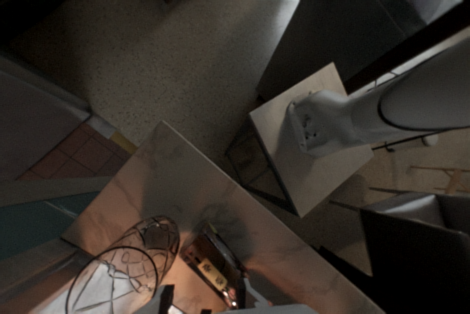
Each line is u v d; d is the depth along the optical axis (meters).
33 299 0.154
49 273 0.179
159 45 1.145
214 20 1.258
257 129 0.384
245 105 1.286
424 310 0.920
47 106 0.807
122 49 1.086
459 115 0.176
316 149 0.372
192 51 1.202
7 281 0.146
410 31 0.498
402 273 0.969
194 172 0.237
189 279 0.227
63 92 0.861
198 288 0.230
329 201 1.435
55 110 0.843
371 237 1.098
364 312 0.299
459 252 0.753
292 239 0.272
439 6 0.483
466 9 0.434
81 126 1.007
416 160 1.730
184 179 0.233
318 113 0.336
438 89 0.177
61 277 0.177
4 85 0.668
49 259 0.173
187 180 0.234
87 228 0.202
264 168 1.299
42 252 0.175
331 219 1.437
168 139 0.230
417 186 1.712
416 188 1.708
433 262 0.833
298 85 0.420
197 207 0.235
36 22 0.990
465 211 1.021
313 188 0.415
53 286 0.168
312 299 0.275
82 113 0.963
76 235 0.199
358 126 0.270
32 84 0.755
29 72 0.738
